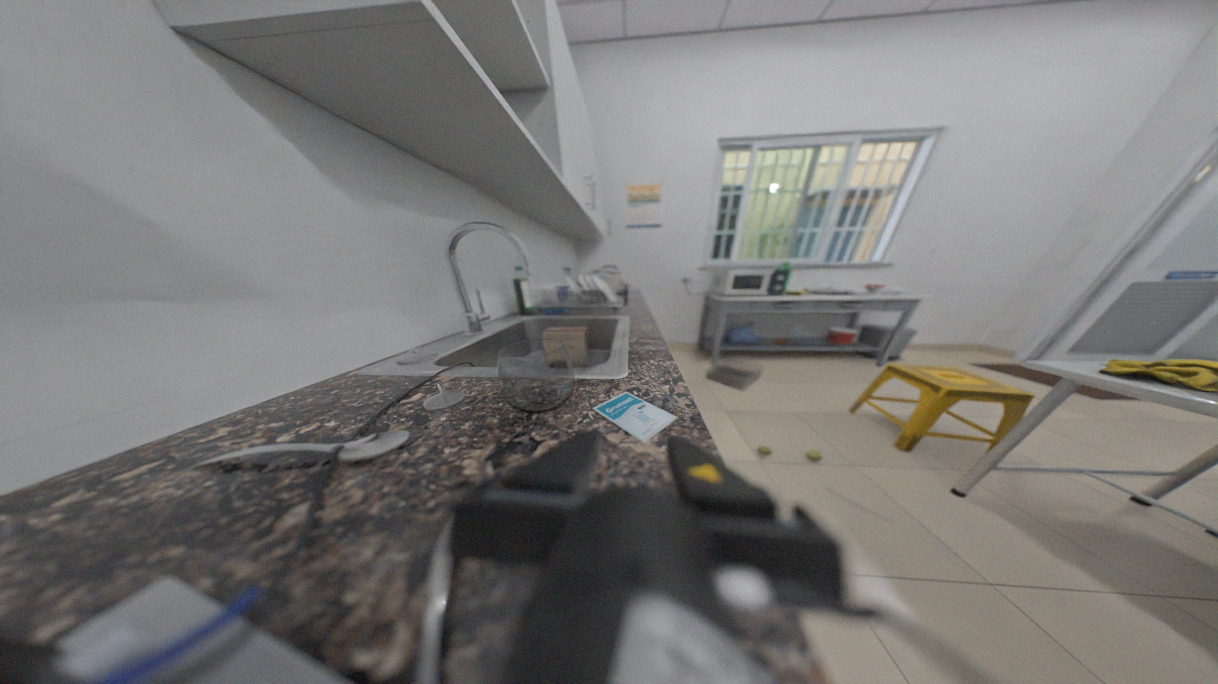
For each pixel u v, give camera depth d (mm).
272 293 328
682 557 60
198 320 272
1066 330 1884
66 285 208
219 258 286
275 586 113
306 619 116
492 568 134
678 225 1993
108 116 225
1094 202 1708
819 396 1533
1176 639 523
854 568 656
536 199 872
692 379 1800
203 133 275
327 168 387
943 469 970
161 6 246
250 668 94
